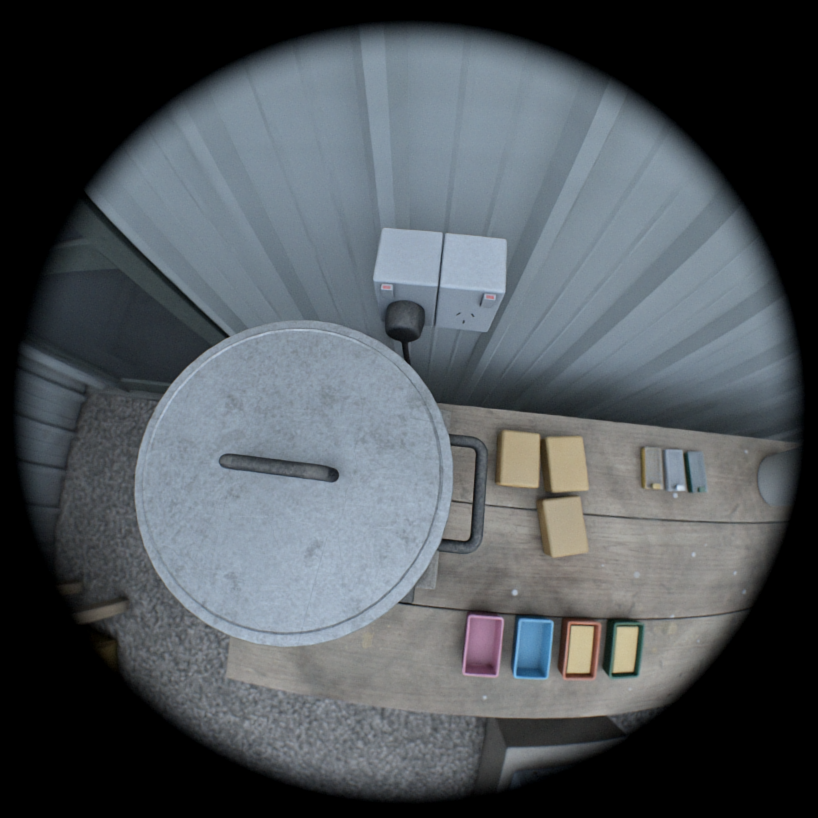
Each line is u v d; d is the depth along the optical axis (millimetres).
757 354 595
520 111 270
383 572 258
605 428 653
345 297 615
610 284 489
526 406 1045
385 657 556
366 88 247
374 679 547
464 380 934
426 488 274
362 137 317
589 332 622
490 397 1082
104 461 1446
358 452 282
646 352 672
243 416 291
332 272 547
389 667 552
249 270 559
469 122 290
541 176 336
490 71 241
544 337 673
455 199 382
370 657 556
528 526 609
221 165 333
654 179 310
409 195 385
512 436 610
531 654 549
